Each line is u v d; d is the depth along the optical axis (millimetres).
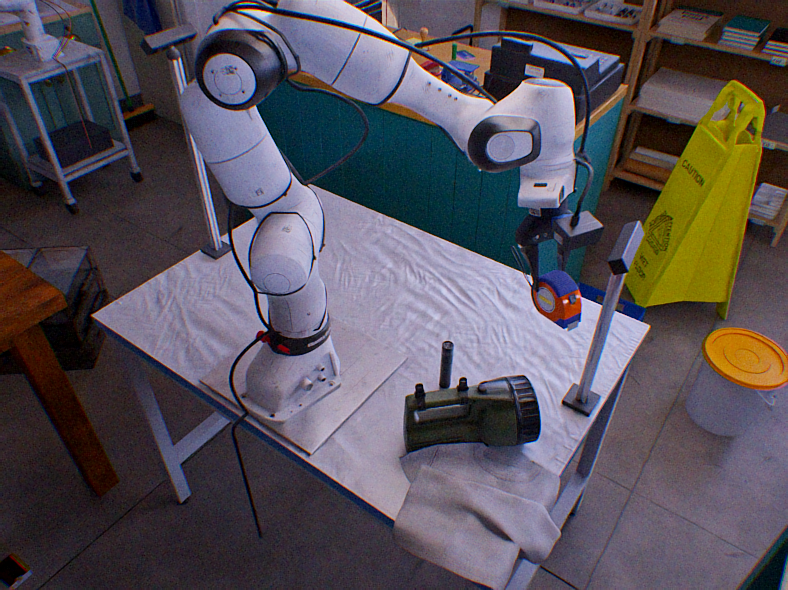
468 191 2020
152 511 1925
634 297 2629
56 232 3046
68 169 3078
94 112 3451
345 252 1650
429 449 1144
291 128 2359
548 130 947
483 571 998
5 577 1759
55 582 1754
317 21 784
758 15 2899
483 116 942
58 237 3014
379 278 1569
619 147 3595
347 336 1395
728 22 2983
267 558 1819
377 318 1455
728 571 1817
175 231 3072
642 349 2509
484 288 1547
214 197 3319
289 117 2333
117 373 2355
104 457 1905
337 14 835
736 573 1813
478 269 1605
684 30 2818
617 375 1333
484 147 936
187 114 916
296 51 848
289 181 1027
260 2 913
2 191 3323
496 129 925
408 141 2056
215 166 960
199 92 900
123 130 3213
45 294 1494
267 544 1851
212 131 919
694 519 1941
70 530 1873
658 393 2333
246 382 1239
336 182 2373
